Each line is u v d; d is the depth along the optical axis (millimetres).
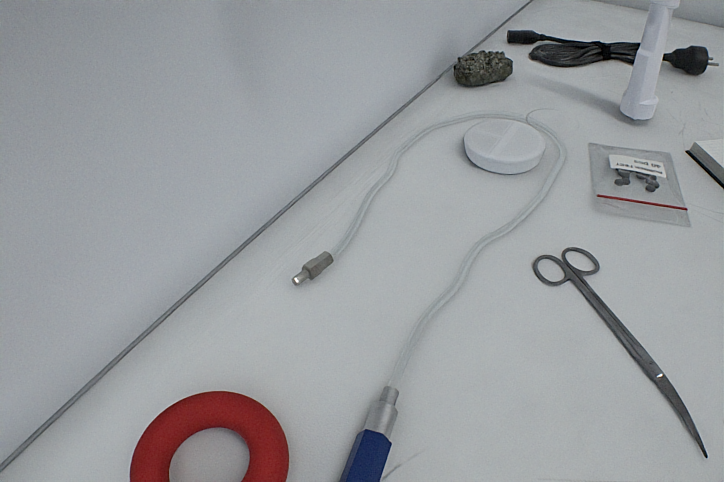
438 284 353
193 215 337
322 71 406
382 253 379
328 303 346
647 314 319
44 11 209
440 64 594
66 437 275
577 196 417
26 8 201
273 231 406
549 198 417
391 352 312
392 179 449
